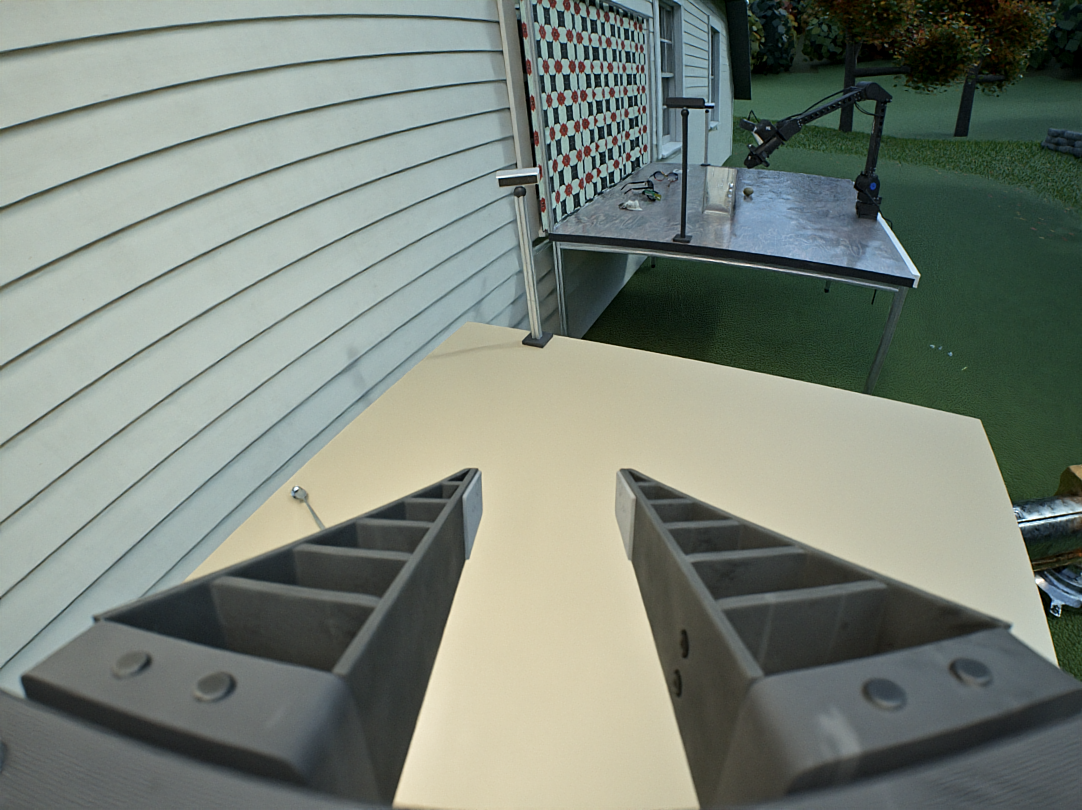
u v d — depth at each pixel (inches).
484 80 51.46
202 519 32.11
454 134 49.82
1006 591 18.24
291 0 27.85
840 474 27.50
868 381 56.56
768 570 2.87
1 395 18.26
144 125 22.26
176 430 29.25
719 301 107.97
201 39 23.46
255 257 32.61
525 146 62.00
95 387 23.52
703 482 28.86
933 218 159.42
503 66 54.16
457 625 22.67
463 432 35.56
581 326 97.64
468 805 15.31
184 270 27.74
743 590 2.90
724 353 89.62
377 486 31.63
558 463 31.84
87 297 21.92
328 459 34.42
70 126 18.49
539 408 36.99
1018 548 19.98
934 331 88.37
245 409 34.73
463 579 25.02
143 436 27.01
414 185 46.48
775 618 2.25
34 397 19.94
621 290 117.49
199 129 25.53
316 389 41.02
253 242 32.21
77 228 20.44
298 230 35.62
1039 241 135.44
